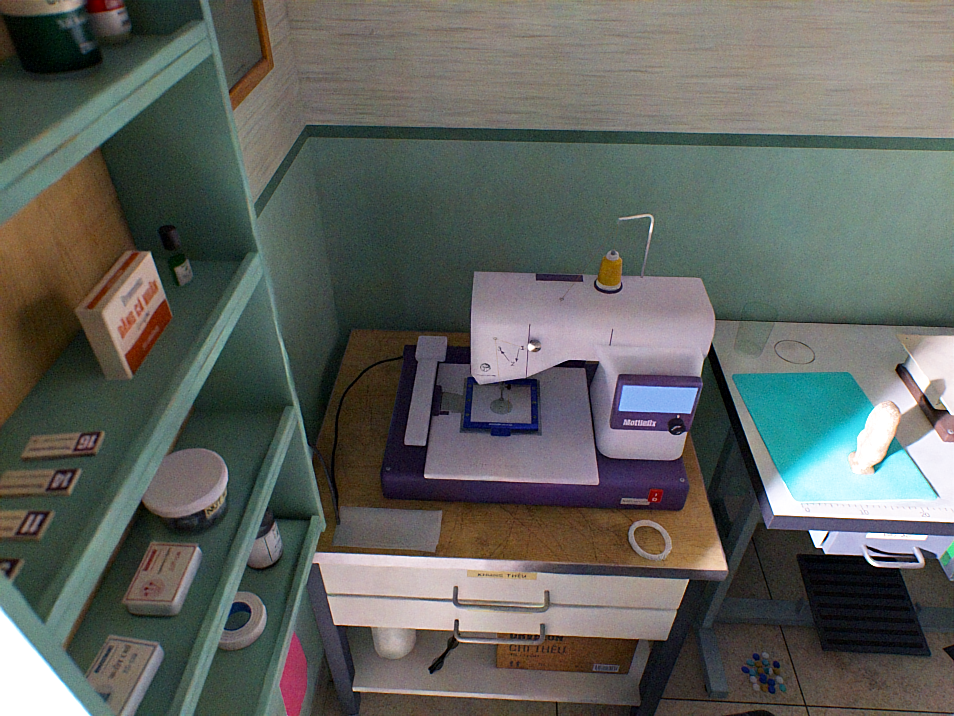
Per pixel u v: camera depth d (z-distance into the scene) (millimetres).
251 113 1031
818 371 1401
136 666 574
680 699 1629
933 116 1247
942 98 1226
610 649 1451
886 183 1334
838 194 1353
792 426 1273
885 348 1461
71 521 450
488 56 1219
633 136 1299
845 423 1279
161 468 704
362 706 1614
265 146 1096
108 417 526
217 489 683
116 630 623
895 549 1183
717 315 1556
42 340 563
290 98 1214
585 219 1416
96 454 495
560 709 1610
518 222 1429
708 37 1180
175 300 649
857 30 1162
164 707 570
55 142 376
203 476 695
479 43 1205
